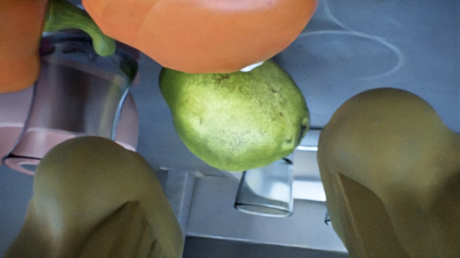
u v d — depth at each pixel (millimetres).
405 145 92
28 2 238
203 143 344
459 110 416
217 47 182
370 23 317
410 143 92
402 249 85
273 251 779
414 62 354
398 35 325
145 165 109
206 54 188
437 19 303
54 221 102
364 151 93
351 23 320
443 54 339
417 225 87
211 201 725
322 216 681
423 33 319
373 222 90
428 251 84
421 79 376
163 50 195
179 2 173
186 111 346
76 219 101
